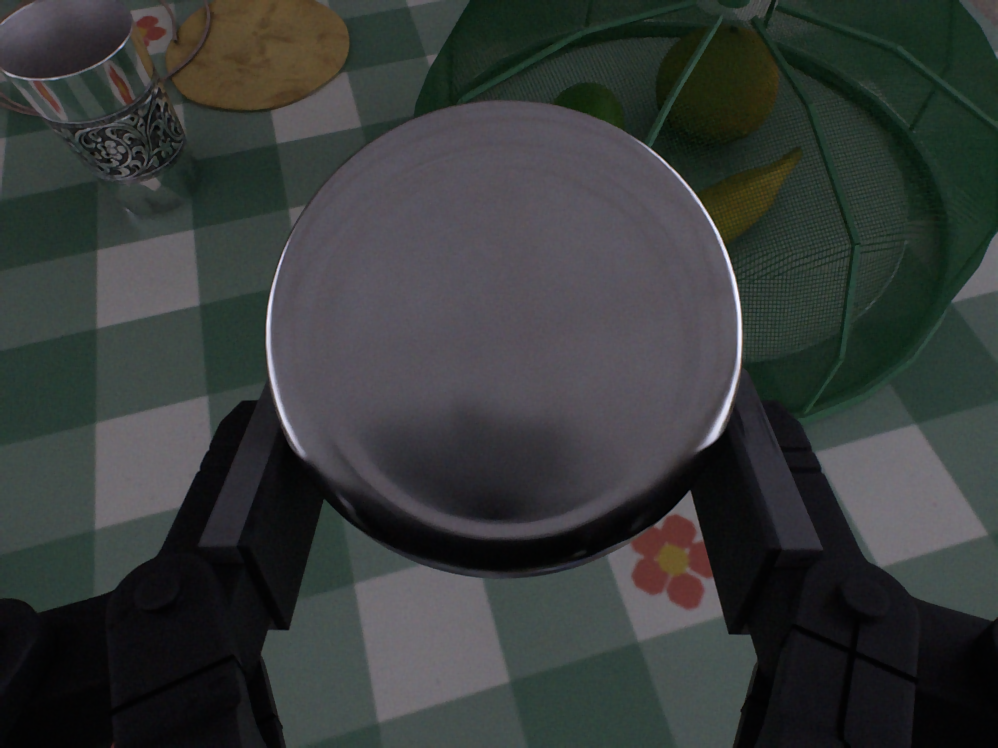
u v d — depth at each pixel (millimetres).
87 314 382
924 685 72
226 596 81
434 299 89
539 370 91
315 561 312
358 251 88
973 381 349
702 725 276
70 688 73
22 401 356
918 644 70
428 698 283
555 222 88
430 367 91
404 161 86
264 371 362
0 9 522
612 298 90
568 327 90
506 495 93
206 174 433
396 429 92
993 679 70
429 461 92
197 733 60
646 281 90
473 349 90
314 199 87
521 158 87
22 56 356
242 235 408
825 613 73
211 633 72
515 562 95
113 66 333
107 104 344
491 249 89
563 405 92
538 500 94
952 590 300
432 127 86
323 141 446
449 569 95
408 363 90
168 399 355
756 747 68
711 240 89
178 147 397
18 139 452
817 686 67
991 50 316
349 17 510
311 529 107
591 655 290
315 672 289
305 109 461
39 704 72
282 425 91
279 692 285
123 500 328
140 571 78
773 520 83
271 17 507
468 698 283
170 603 74
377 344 90
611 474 94
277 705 283
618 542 95
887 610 71
